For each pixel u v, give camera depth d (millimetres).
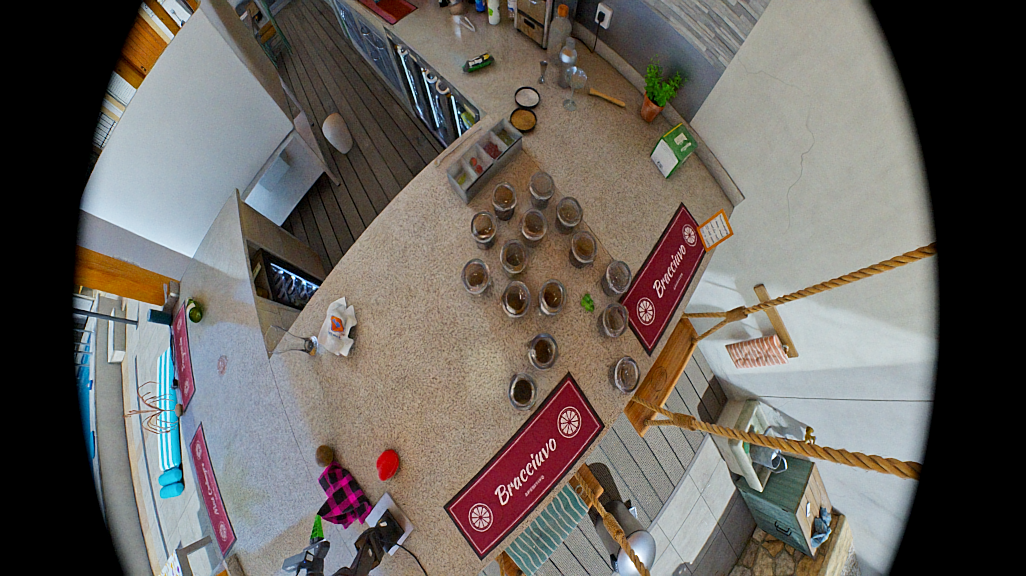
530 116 977
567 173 932
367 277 865
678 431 1593
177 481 1370
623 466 1564
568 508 937
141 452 1448
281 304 1100
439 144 2073
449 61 1084
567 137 968
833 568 666
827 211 518
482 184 897
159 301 783
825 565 698
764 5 392
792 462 1086
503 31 1132
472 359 807
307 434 755
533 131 974
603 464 1575
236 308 855
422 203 916
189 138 749
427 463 745
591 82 1042
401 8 1230
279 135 1267
